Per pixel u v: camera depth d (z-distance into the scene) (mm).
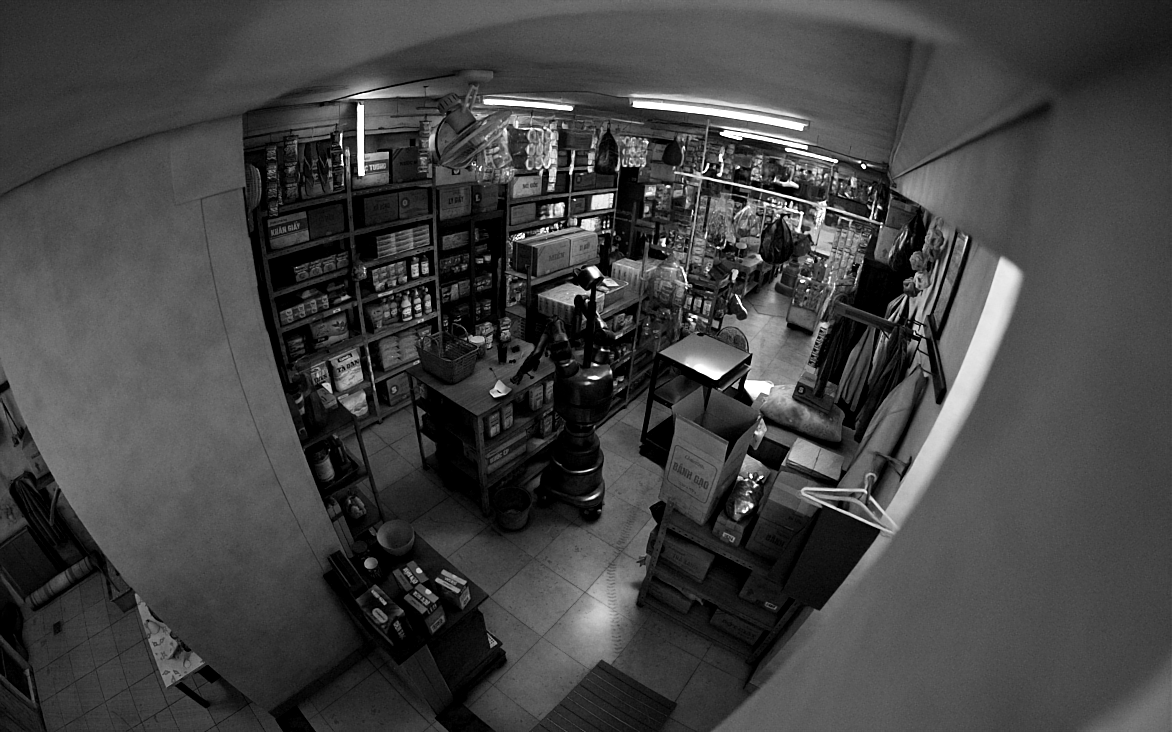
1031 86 199
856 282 3017
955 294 1330
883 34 480
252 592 1302
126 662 1348
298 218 2769
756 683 2072
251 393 1169
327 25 253
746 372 3613
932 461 1180
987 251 998
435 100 3298
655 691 2162
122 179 616
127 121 361
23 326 445
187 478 1014
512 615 2567
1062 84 109
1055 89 125
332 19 240
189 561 1043
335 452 1854
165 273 820
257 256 2862
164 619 940
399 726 1650
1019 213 275
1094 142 91
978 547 147
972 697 86
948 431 1120
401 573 1638
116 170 590
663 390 3815
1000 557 122
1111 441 71
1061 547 81
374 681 1845
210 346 1006
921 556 217
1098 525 65
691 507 2243
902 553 256
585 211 5742
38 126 138
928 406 1295
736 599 2265
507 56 1308
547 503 3392
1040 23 74
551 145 3285
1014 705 61
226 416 1107
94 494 708
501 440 3108
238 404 1136
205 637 1106
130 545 829
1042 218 160
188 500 1025
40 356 511
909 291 1942
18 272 399
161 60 186
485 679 2149
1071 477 91
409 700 1796
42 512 1386
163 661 1290
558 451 3193
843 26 514
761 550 2043
